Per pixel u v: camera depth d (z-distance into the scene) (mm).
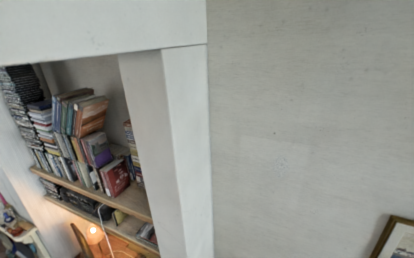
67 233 1884
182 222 916
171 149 750
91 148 1078
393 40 621
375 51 650
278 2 708
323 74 738
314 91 774
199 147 959
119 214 1341
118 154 1309
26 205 1543
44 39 321
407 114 680
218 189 1216
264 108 888
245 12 765
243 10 766
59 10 334
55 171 1388
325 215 974
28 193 1543
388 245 885
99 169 1165
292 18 709
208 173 1128
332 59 708
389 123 712
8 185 1494
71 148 1169
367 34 641
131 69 676
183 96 753
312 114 812
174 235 992
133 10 476
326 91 756
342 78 718
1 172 1434
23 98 1211
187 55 736
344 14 645
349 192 876
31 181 1550
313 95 781
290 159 934
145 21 518
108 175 1112
